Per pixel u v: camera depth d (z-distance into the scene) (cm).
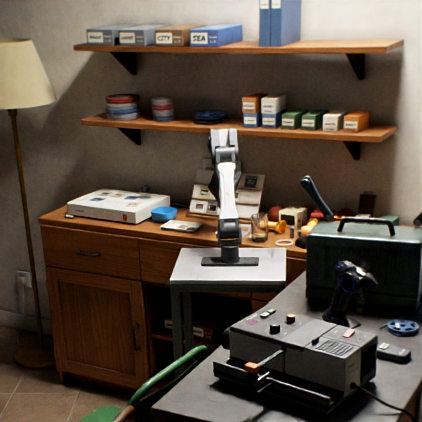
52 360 412.4
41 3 375.5
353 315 224.8
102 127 382.8
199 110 355.5
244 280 274.2
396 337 211.0
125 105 352.2
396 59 309.6
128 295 352.7
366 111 314.1
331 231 228.4
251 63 336.9
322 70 324.0
